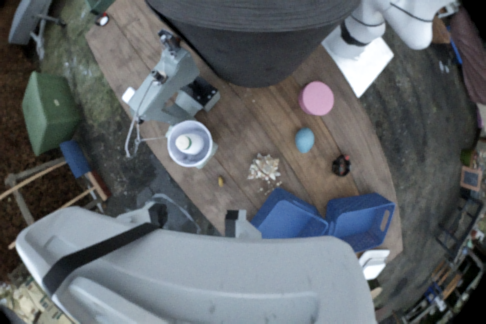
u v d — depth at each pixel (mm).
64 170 1547
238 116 556
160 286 56
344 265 59
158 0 142
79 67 1324
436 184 1165
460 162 1000
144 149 1439
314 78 501
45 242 53
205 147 470
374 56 475
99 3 679
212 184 617
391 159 1215
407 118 1101
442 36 501
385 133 1176
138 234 80
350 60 500
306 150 512
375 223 587
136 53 536
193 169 612
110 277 53
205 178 615
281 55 225
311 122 535
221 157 592
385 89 1087
